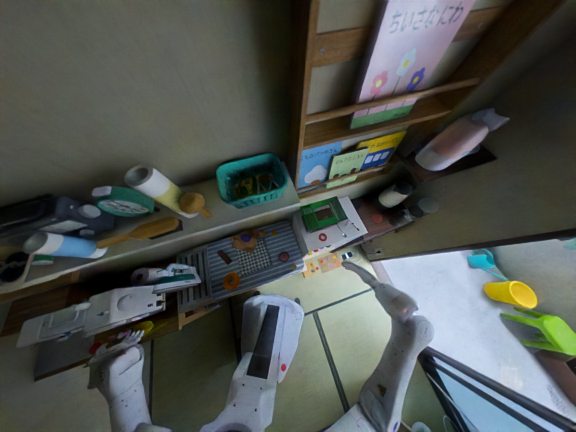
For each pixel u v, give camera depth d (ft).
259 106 1.036
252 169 1.438
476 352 4.339
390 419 1.272
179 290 2.497
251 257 2.840
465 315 4.700
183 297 2.665
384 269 5.239
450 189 2.451
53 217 0.989
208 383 4.102
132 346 1.761
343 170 1.890
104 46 0.630
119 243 1.257
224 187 1.286
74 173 1.057
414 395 3.991
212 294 2.625
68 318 1.954
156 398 3.990
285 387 4.063
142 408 1.549
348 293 4.959
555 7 0.822
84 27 0.579
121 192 1.071
